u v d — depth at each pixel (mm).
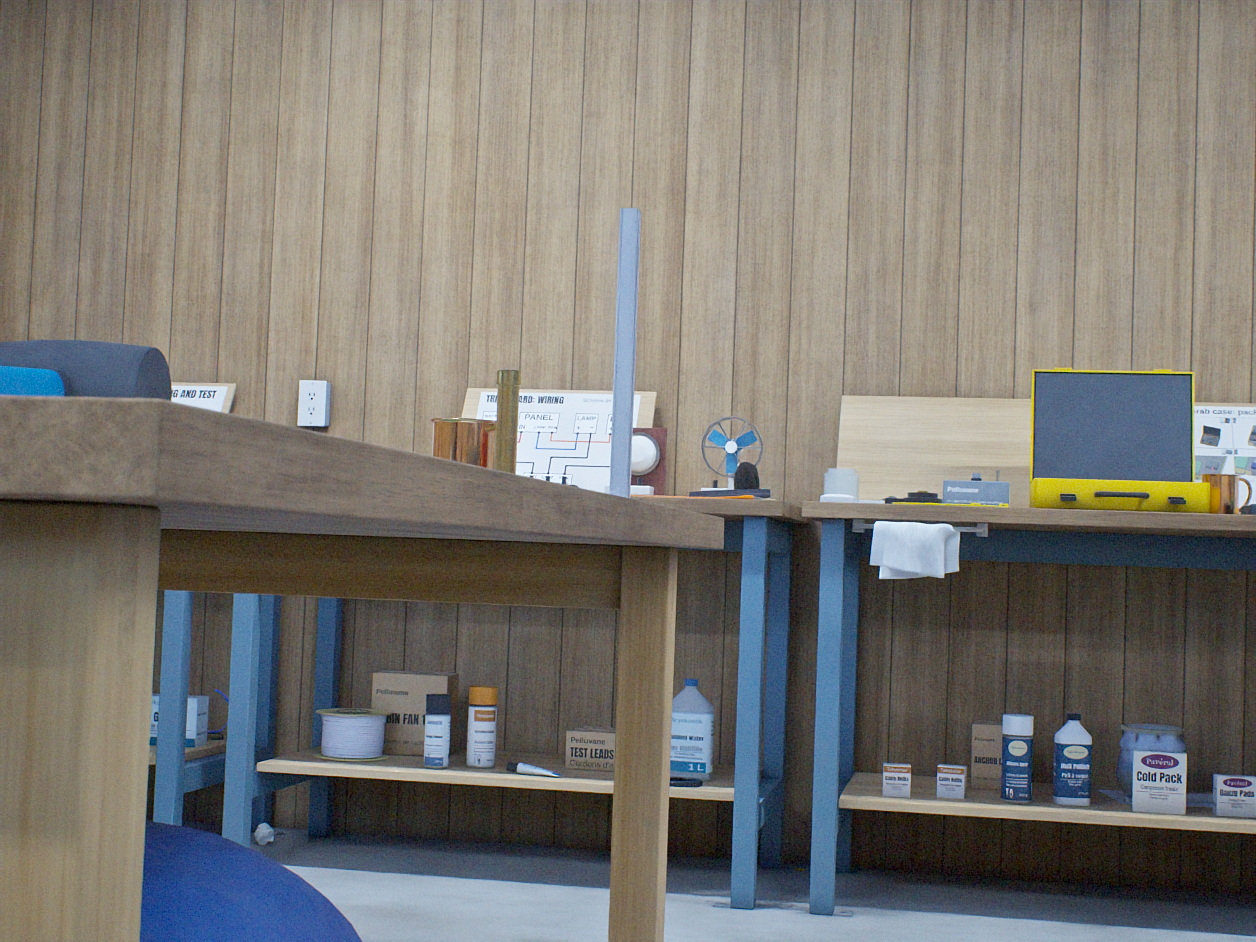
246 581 2281
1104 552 4241
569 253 4614
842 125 4500
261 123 4793
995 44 4440
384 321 4697
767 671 4369
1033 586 4350
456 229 4675
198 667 4740
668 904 3834
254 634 4066
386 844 4474
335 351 4718
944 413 4357
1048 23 4419
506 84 4671
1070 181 4387
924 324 4434
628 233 2107
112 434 695
